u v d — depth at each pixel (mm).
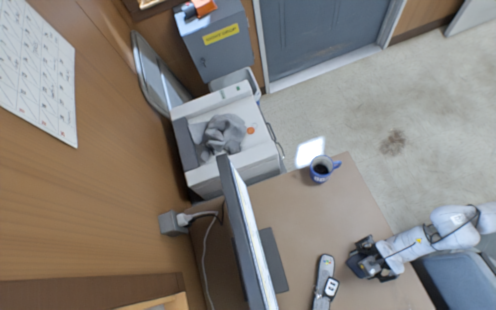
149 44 1412
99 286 462
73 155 541
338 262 920
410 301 842
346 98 1959
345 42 1976
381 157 1754
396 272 724
